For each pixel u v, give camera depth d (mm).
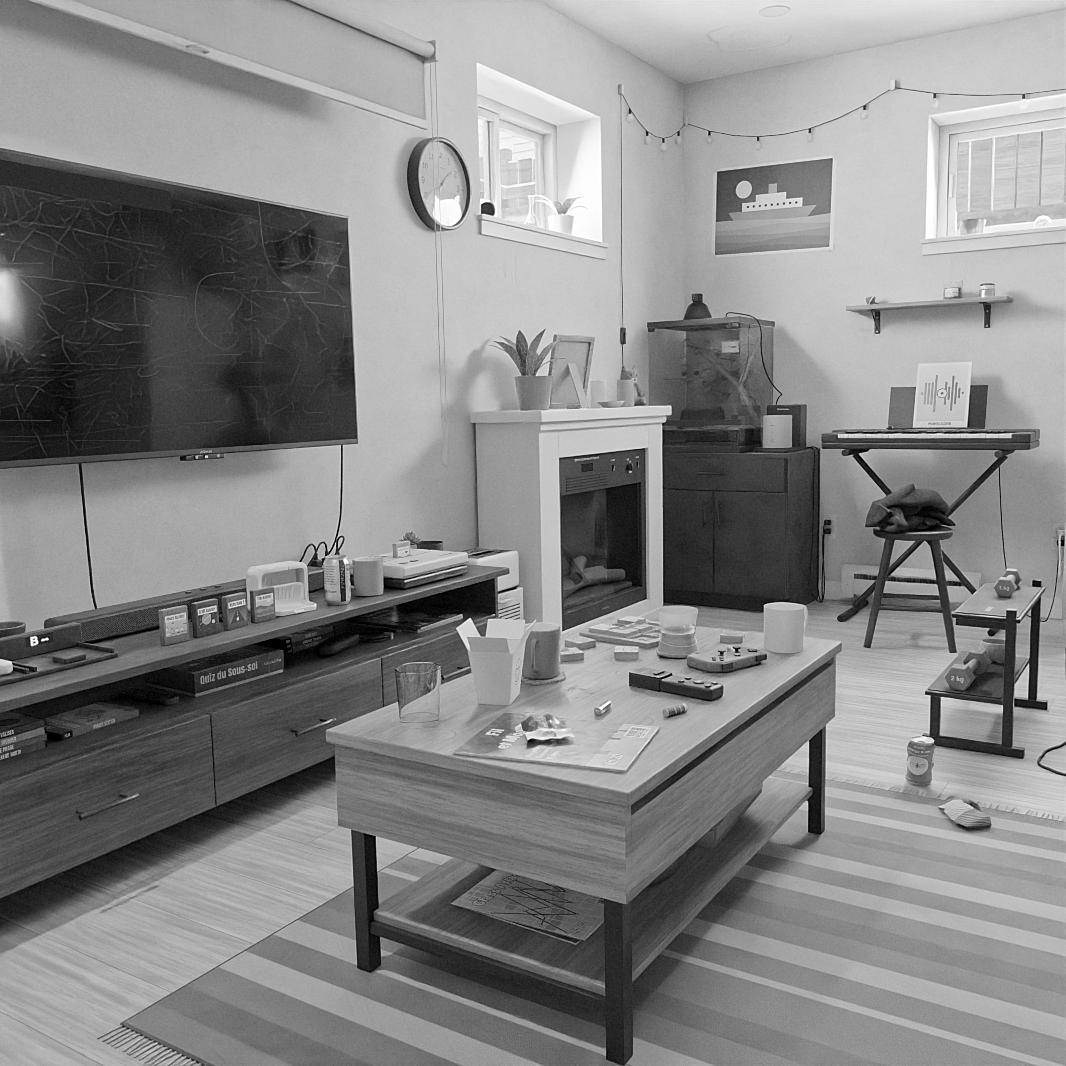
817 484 4894
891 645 4040
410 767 1663
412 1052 1567
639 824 1494
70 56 2370
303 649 2780
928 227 4597
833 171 4742
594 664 2134
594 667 2110
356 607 2611
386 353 3333
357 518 3254
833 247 4779
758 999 1684
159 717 2201
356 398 3032
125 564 2556
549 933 1695
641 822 1499
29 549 2343
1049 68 4236
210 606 2327
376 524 3331
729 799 1788
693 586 4818
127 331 2377
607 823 1472
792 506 4607
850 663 3785
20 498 2320
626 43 4477
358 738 1704
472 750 1610
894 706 3256
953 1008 1648
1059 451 4375
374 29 2913
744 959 1805
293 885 2133
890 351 4699
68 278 2248
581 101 4276
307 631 2808
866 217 4689
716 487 4702
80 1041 1623
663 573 4894
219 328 2598
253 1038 1610
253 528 2897
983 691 2858
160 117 2579
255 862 2245
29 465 2194
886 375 4720
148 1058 1576
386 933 1762
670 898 1811
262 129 2856
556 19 4087
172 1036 1620
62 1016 1691
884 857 2188
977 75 4381
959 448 4184
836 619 4526
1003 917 1929
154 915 2020
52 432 2234
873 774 2681
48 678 1986
